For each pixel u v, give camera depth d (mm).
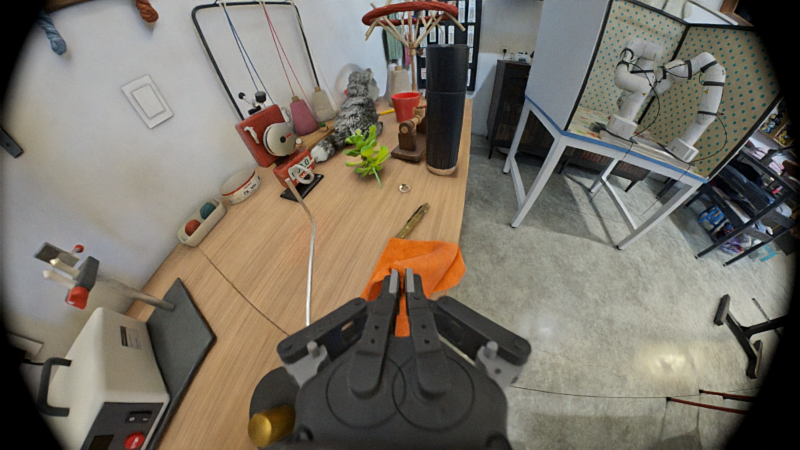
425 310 93
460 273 229
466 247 1172
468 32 1360
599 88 784
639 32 391
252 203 399
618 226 1027
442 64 216
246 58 387
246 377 150
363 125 502
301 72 602
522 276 966
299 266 264
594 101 864
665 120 512
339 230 307
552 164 764
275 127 283
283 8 407
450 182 360
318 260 269
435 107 274
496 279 988
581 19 354
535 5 946
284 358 62
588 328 654
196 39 239
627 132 458
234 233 333
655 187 1222
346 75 862
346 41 764
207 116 350
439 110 273
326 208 349
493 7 1126
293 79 582
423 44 1602
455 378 52
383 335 72
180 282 236
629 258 827
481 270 1045
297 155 346
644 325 521
